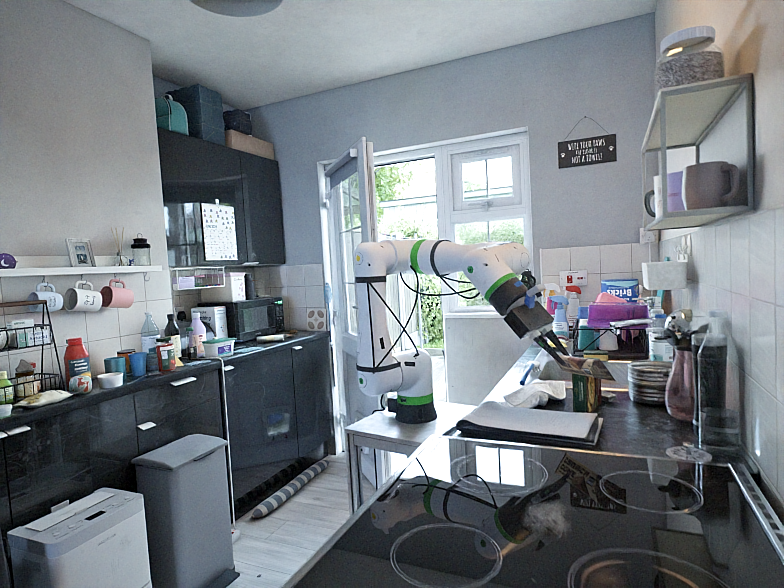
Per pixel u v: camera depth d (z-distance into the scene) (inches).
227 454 98.01
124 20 89.16
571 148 105.04
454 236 122.06
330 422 134.06
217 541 81.38
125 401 77.80
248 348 107.56
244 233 122.71
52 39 79.97
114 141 89.59
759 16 32.99
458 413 70.86
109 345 87.30
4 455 62.35
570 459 37.78
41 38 78.41
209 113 114.50
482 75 111.95
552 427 44.44
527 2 90.84
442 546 27.07
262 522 101.93
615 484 33.24
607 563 24.72
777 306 30.30
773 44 30.46
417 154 123.66
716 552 25.14
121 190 90.61
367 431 65.25
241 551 91.61
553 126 106.49
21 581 60.19
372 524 29.82
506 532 28.11
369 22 94.91
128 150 92.17
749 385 36.90
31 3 77.17
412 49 107.75
